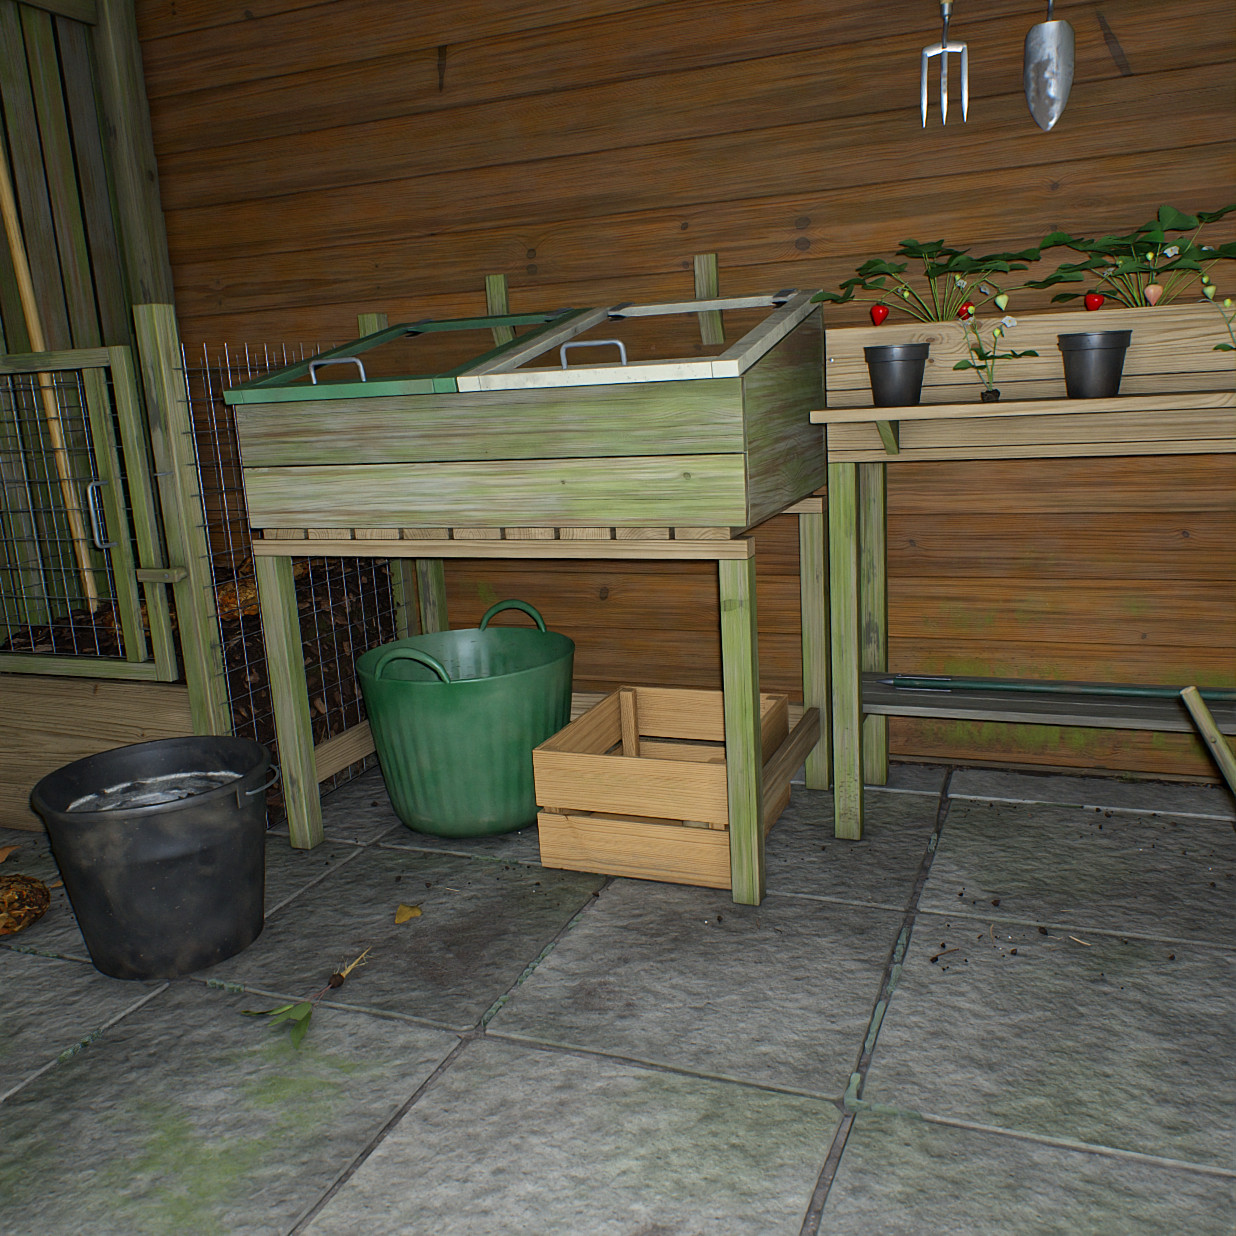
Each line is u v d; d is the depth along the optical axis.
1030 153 1.923
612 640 2.421
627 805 1.763
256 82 2.451
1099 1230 1.027
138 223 2.547
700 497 1.567
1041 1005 1.380
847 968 1.488
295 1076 1.328
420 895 1.777
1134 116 1.858
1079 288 1.940
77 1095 1.318
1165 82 1.834
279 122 2.446
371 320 2.302
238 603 1.944
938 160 1.979
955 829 1.903
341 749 2.066
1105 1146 1.133
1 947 1.701
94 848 1.499
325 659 2.218
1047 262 1.952
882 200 2.030
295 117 2.429
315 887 1.839
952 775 2.147
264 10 2.400
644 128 2.157
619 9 2.126
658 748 2.138
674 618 2.352
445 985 1.507
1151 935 1.530
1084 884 1.684
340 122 2.391
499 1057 1.340
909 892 1.692
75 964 1.625
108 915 1.535
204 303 2.621
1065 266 1.649
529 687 1.917
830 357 1.725
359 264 2.451
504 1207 1.097
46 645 2.154
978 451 1.675
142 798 1.757
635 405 1.574
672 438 1.564
